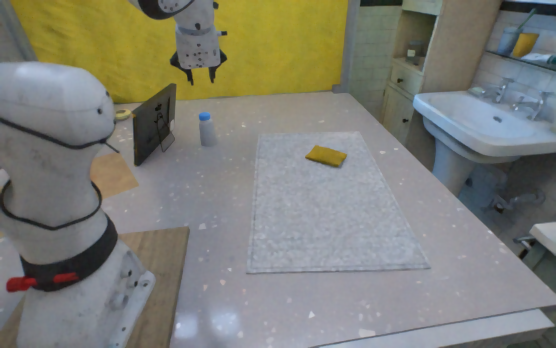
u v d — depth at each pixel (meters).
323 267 0.550
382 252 0.578
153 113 0.869
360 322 0.465
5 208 0.329
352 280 0.530
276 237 0.615
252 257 0.571
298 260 0.564
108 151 0.941
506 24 1.339
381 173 0.814
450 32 1.379
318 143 0.966
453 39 1.401
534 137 1.053
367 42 1.733
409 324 0.462
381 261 0.560
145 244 0.586
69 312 0.382
